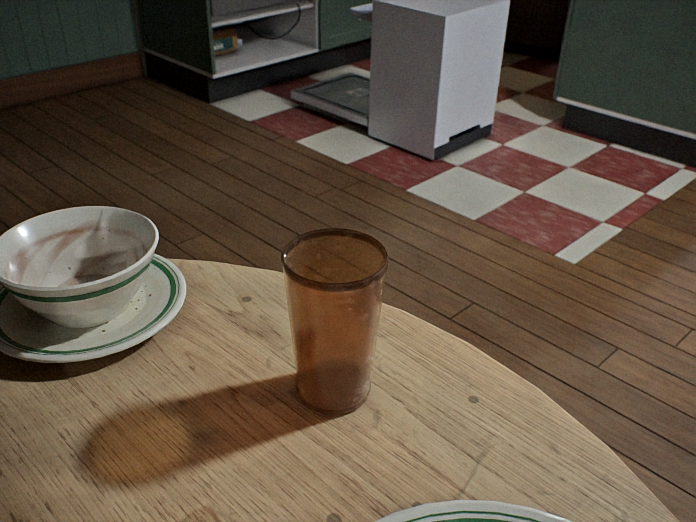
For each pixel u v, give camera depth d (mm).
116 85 3447
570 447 514
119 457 501
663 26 2605
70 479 484
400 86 2703
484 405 549
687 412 1598
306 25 3510
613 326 1863
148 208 2385
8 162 2677
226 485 481
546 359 1745
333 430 525
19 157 2717
